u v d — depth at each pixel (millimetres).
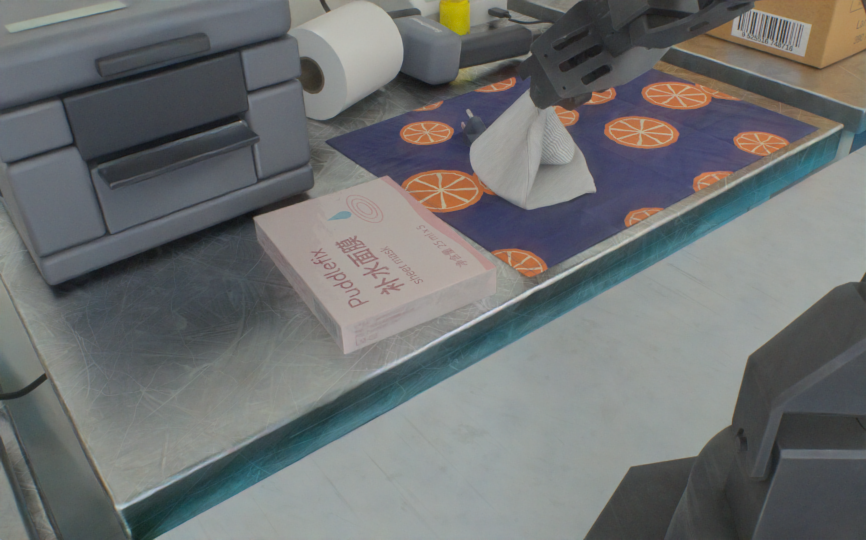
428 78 853
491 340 546
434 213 639
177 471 422
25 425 1038
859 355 231
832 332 241
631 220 621
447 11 963
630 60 546
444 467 431
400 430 455
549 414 462
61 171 526
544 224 620
